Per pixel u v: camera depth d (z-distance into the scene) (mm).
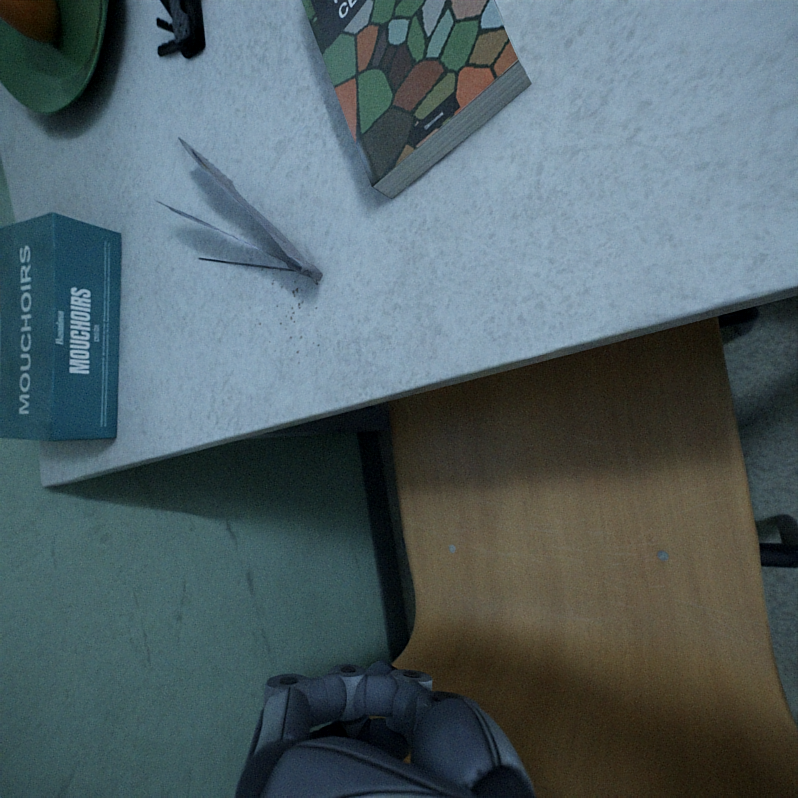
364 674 207
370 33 327
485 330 300
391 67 316
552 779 407
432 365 320
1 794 602
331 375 368
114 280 531
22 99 596
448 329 314
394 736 202
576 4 278
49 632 629
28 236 514
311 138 386
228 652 805
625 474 522
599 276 265
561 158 278
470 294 307
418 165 319
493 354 297
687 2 252
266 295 410
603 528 532
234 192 404
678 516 495
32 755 616
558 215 278
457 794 122
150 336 503
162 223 497
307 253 385
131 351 522
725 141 238
